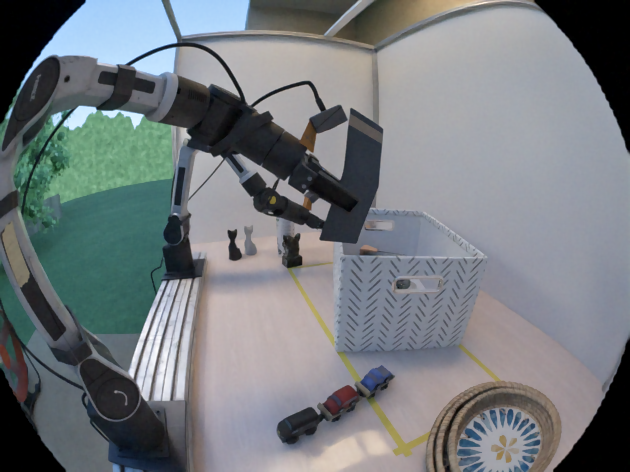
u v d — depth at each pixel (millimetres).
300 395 376
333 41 915
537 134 400
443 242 582
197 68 810
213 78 850
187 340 435
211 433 289
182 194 630
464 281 403
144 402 217
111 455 160
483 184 623
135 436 182
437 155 792
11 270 78
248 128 271
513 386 278
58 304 129
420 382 384
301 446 282
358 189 352
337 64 971
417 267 400
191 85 213
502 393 274
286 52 892
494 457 183
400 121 951
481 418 262
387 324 443
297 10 1383
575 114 250
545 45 218
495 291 613
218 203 1045
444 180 782
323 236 352
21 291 89
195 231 1053
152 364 361
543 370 320
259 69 891
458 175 716
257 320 575
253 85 912
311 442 289
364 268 407
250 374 416
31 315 97
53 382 797
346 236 381
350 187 342
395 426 305
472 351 436
